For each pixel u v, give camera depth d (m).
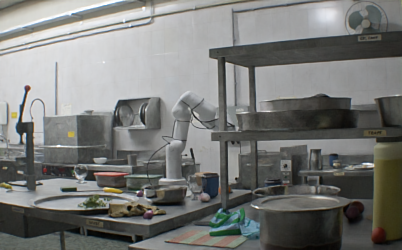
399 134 1.547
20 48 6.851
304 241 1.222
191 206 2.040
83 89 6.149
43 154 5.776
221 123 1.937
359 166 3.892
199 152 5.230
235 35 5.034
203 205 2.061
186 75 5.336
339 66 4.453
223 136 1.902
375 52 1.833
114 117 5.509
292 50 1.802
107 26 5.963
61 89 6.372
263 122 1.720
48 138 5.473
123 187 2.774
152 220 1.721
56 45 6.457
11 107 6.976
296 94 4.677
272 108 1.901
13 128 6.939
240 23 5.006
